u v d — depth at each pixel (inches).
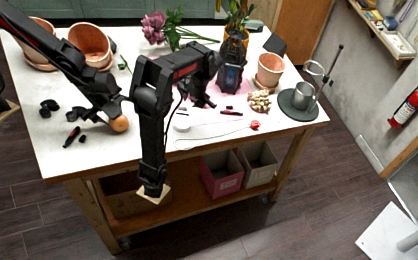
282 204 87.71
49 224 65.12
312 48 109.43
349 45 97.82
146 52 49.93
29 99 39.52
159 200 39.21
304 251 83.45
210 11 104.54
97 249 66.19
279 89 56.85
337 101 111.68
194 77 35.29
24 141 70.81
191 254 72.75
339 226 91.16
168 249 71.43
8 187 65.37
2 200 63.88
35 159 69.89
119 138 41.48
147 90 26.97
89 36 42.13
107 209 61.01
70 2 82.69
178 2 96.95
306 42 105.40
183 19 104.50
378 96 95.36
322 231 88.35
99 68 44.77
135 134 42.58
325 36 105.23
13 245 61.05
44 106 38.85
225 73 48.26
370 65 93.72
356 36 94.23
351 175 102.13
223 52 48.47
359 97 102.11
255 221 82.40
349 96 105.79
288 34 98.45
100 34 41.49
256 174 69.64
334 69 107.24
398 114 86.20
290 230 84.85
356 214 95.43
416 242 87.33
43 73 41.87
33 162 69.45
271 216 84.75
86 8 85.63
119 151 40.65
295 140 64.20
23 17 27.69
